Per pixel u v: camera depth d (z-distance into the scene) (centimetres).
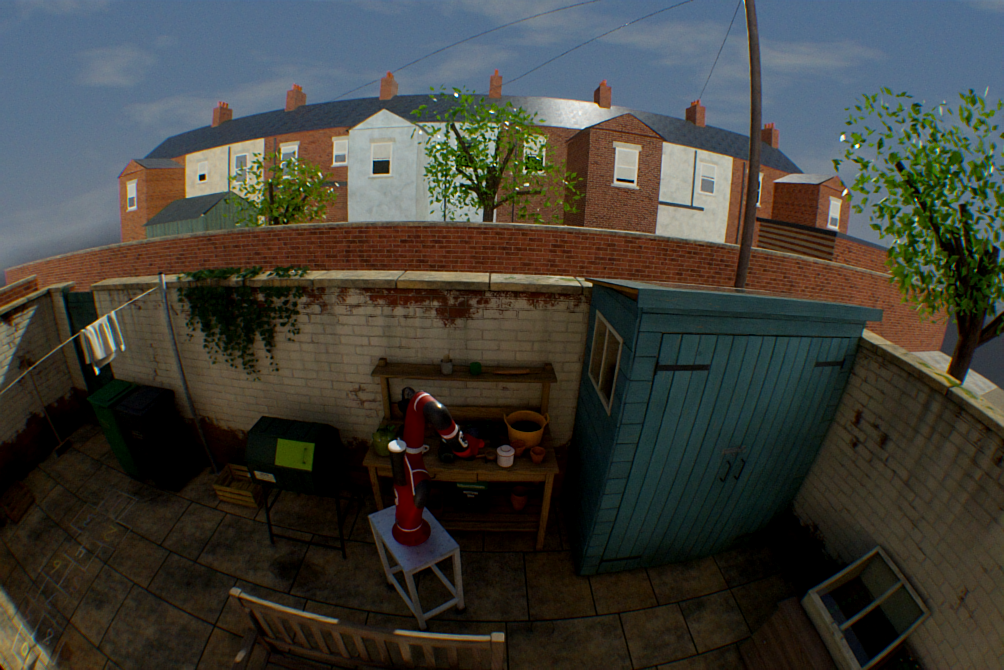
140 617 107.6
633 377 170.3
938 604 58.2
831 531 170.1
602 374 210.9
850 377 181.8
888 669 57.5
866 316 155.1
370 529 254.8
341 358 252.7
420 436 176.9
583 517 225.6
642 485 195.2
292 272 236.4
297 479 201.8
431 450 230.7
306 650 111.3
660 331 163.1
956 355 176.4
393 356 253.8
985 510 54.6
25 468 135.8
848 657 73.7
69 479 175.9
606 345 204.9
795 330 167.2
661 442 184.7
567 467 285.4
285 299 235.9
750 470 199.3
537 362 259.4
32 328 179.3
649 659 156.4
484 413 264.3
